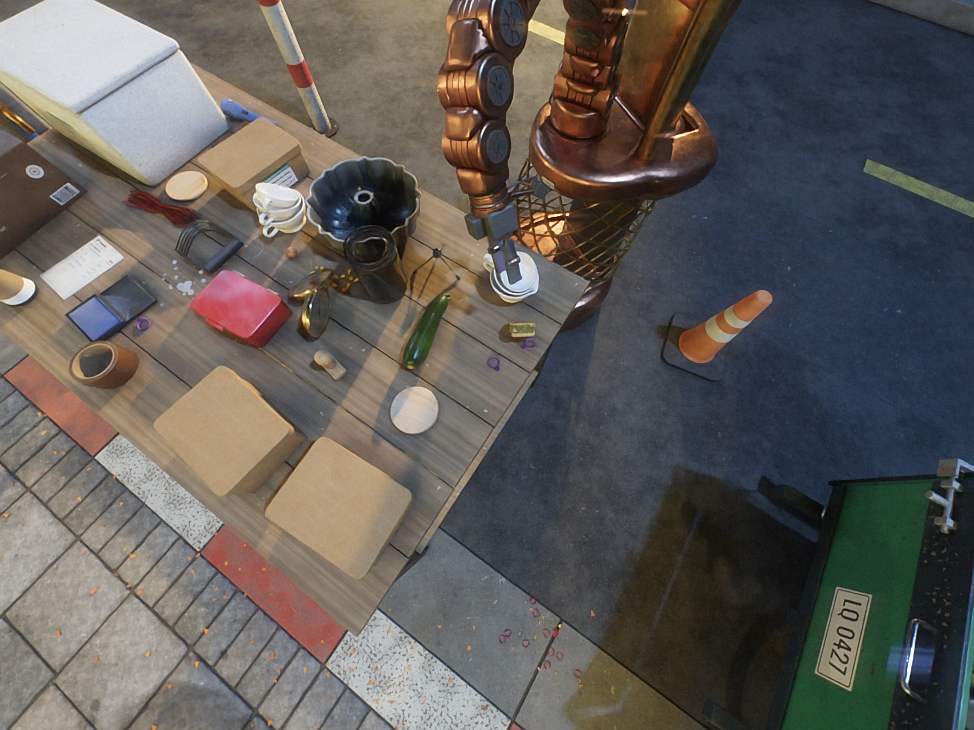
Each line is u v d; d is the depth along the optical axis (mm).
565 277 910
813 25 2708
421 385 797
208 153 909
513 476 1472
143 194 941
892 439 1572
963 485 779
